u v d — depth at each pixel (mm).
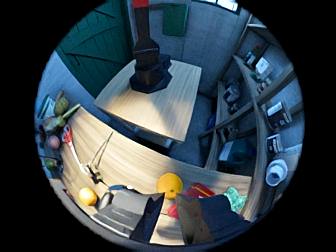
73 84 357
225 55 616
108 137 169
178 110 296
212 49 631
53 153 106
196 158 918
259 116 216
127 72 384
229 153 434
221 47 558
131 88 320
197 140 1009
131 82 336
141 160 161
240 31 284
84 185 107
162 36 673
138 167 154
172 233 78
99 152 156
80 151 146
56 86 196
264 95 192
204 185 141
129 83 345
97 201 96
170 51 853
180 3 238
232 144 463
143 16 99
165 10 323
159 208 51
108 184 127
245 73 355
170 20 426
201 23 405
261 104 227
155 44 203
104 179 130
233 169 504
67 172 104
